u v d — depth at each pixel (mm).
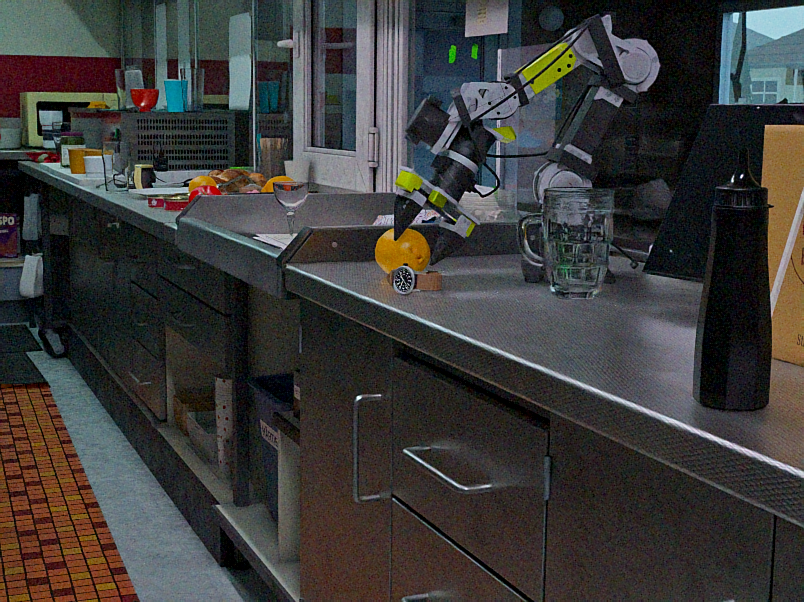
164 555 2804
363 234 1933
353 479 1601
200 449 3098
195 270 2885
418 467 1493
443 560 1438
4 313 5747
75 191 3907
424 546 1488
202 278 2824
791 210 1165
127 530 2966
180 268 2881
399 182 1694
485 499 1326
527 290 1638
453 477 1400
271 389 2642
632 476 1057
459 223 1764
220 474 2928
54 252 4975
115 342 3981
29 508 3106
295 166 3428
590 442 1118
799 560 865
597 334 1322
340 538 1774
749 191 970
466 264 1906
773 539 893
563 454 1165
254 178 3578
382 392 1591
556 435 1176
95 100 5879
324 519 1837
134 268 3605
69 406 4180
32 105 5768
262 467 2737
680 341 1287
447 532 1423
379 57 3022
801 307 1157
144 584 2633
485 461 1321
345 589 1765
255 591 2601
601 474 1104
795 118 1475
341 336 1726
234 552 2730
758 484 864
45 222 4861
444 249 1760
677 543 1000
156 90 4192
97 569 2703
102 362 4189
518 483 1253
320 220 2665
